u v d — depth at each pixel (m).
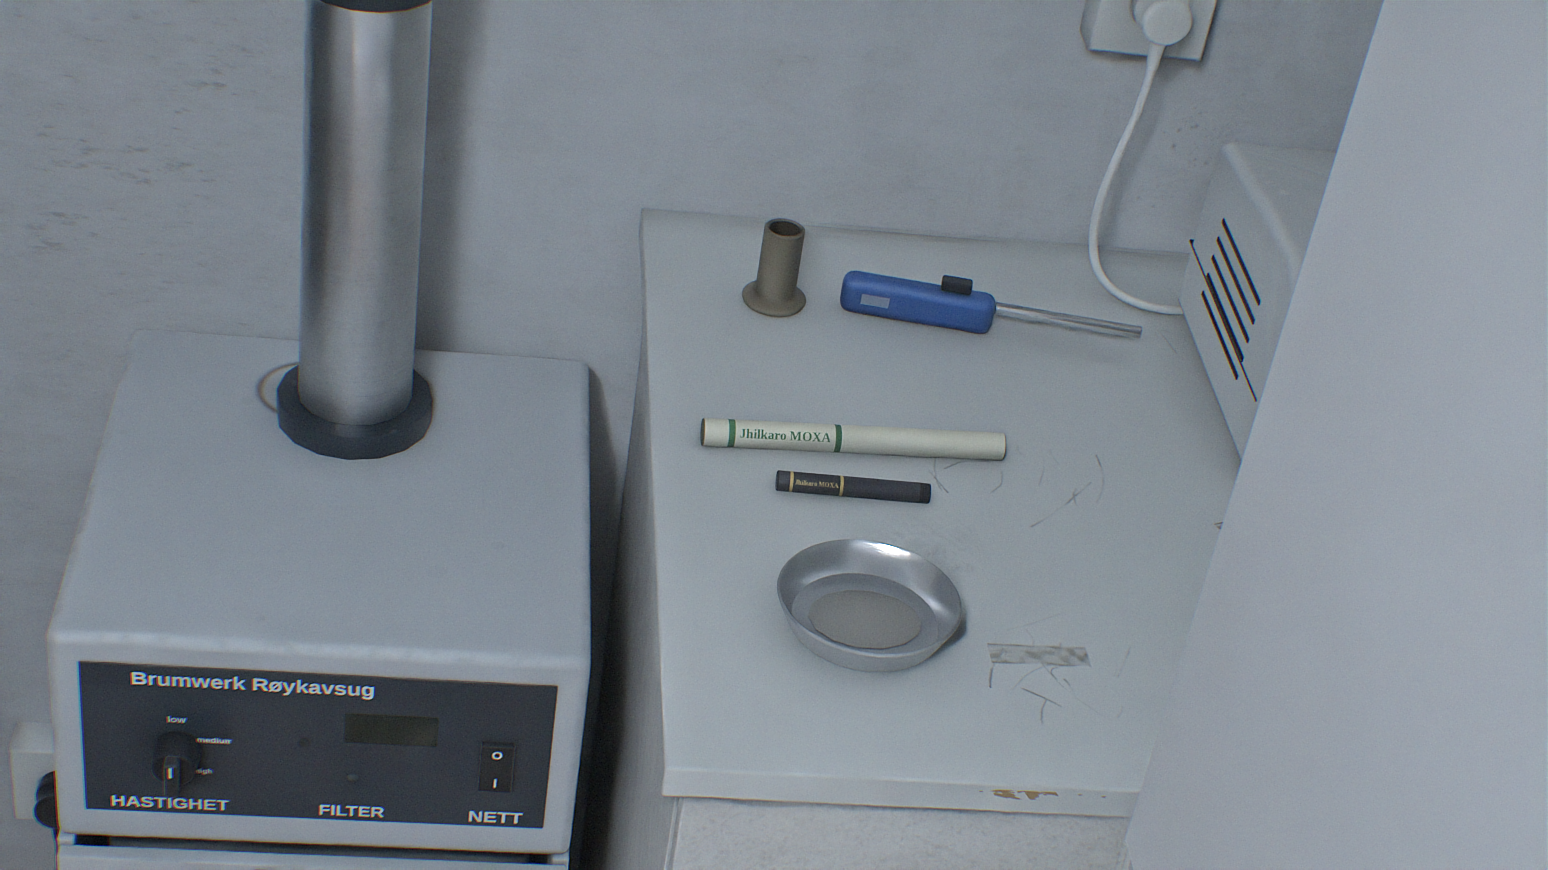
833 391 1.589
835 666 1.354
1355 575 0.941
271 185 1.722
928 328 1.673
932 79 1.713
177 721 1.507
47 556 1.906
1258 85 1.738
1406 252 0.914
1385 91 0.951
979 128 1.741
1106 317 1.720
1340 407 0.973
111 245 1.741
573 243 1.771
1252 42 1.716
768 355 1.614
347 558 1.560
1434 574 0.862
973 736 1.321
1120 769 1.316
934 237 1.782
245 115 1.687
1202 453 1.590
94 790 1.537
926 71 1.709
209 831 1.569
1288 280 1.495
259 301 1.780
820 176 1.754
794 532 1.453
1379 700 0.905
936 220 1.785
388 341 1.620
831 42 1.689
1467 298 0.853
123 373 1.699
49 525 1.888
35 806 1.978
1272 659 1.032
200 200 1.725
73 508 1.880
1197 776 1.125
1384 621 0.907
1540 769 0.764
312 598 1.522
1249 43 1.717
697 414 1.543
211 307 1.780
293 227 1.744
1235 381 1.584
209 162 1.707
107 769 1.527
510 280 1.786
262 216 1.737
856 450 1.525
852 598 1.400
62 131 1.683
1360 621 0.932
